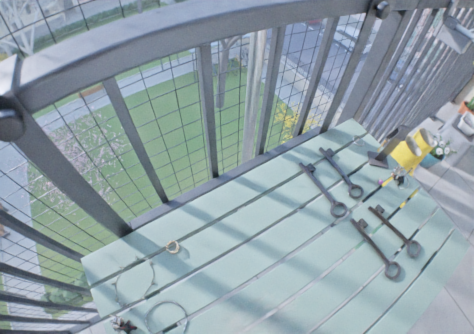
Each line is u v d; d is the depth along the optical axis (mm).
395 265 361
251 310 328
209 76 279
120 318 298
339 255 373
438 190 1321
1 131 137
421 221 404
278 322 319
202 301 333
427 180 1360
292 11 235
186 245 377
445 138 1397
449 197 1295
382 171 463
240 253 373
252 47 342
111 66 181
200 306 329
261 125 434
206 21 198
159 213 426
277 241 385
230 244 381
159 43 191
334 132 514
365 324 313
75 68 164
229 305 331
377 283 346
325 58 370
